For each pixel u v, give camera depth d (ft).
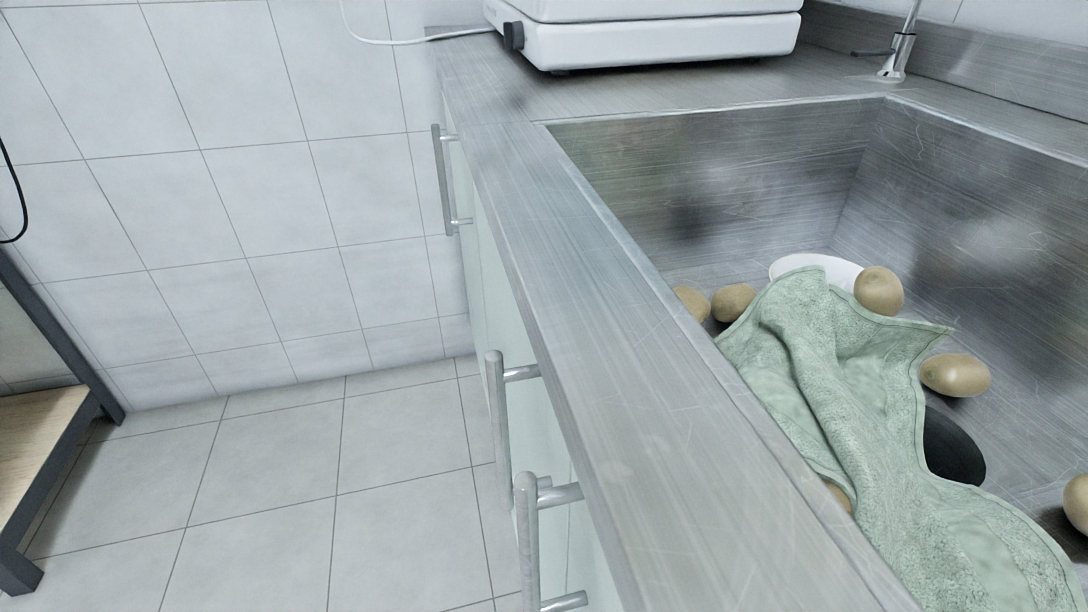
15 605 3.132
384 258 4.114
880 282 1.505
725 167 1.935
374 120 3.490
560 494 0.866
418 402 4.436
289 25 3.063
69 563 3.336
